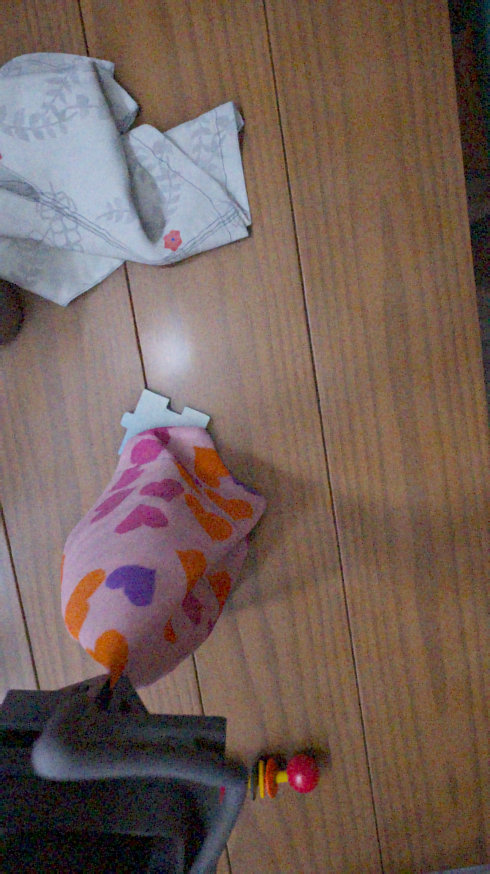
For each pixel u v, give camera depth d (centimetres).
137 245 51.0
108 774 9.6
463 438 57.8
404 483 58.3
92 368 56.5
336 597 59.7
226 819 15.5
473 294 56.0
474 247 75.9
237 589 59.5
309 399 57.1
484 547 59.2
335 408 57.2
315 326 56.2
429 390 57.1
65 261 54.5
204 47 52.9
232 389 56.9
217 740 21.1
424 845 63.5
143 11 52.5
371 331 56.3
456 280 55.8
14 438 57.3
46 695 22.2
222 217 53.3
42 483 57.9
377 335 56.4
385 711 61.4
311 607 59.9
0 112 49.6
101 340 56.2
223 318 56.0
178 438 55.3
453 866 63.8
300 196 54.6
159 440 53.0
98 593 33.0
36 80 49.3
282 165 54.3
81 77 49.7
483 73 67.2
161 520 40.2
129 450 54.7
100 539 39.9
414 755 62.1
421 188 54.7
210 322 56.1
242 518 50.2
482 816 63.1
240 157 53.8
